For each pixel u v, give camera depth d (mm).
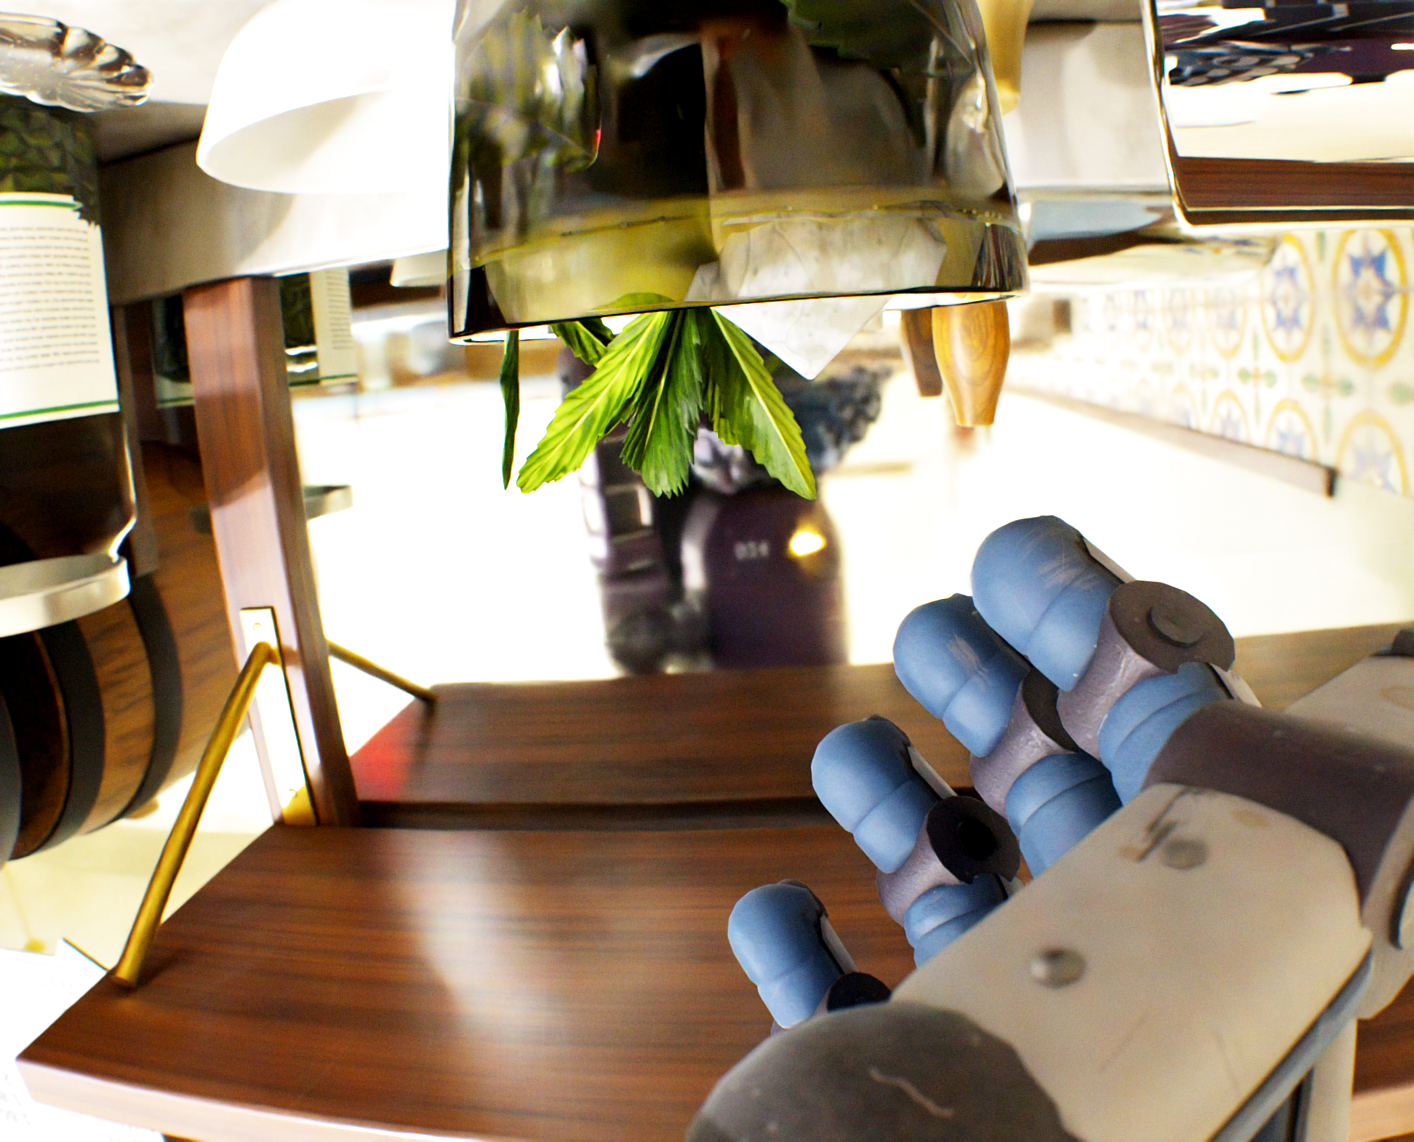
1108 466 408
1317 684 416
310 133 311
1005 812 98
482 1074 280
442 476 438
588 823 464
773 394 157
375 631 456
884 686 436
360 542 448
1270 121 183
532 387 426
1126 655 77
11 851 485
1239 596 412
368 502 444
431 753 465
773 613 435
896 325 406
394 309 425
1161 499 408
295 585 447
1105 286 393
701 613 438
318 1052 289
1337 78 170
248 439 429
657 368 157
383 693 462
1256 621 413
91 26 255
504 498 437
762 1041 291
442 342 426
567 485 433
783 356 137
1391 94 167
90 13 245
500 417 430
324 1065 283
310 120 309
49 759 496
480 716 459
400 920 374
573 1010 313
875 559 426
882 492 420
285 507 442
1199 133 192
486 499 438
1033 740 92
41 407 311
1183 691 74
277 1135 261
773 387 157
